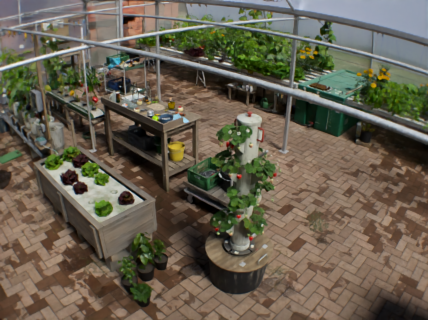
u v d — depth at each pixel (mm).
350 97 5803
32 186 4394
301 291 3020
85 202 3119
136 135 4768
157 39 6566
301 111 6269
